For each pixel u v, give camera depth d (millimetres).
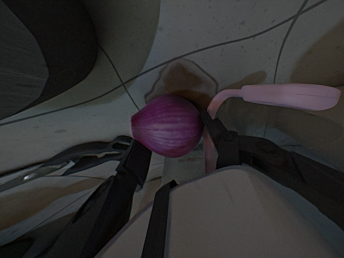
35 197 184
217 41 96
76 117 122
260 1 82
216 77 115
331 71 126
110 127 137
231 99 131
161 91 115
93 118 125
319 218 166
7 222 196
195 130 83
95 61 83
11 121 116
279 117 158
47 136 131
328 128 124
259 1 82
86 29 65
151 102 95
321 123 126
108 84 104
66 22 54
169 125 76
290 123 146
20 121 117
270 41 98
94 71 95
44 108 112
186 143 77
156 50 95
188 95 122
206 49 99
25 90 52
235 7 81
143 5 74
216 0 77
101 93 108
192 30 89
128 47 89
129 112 126
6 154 135
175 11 78
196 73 109
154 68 103
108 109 121
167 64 103
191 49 98
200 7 78
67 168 168
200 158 133
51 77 52
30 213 200
